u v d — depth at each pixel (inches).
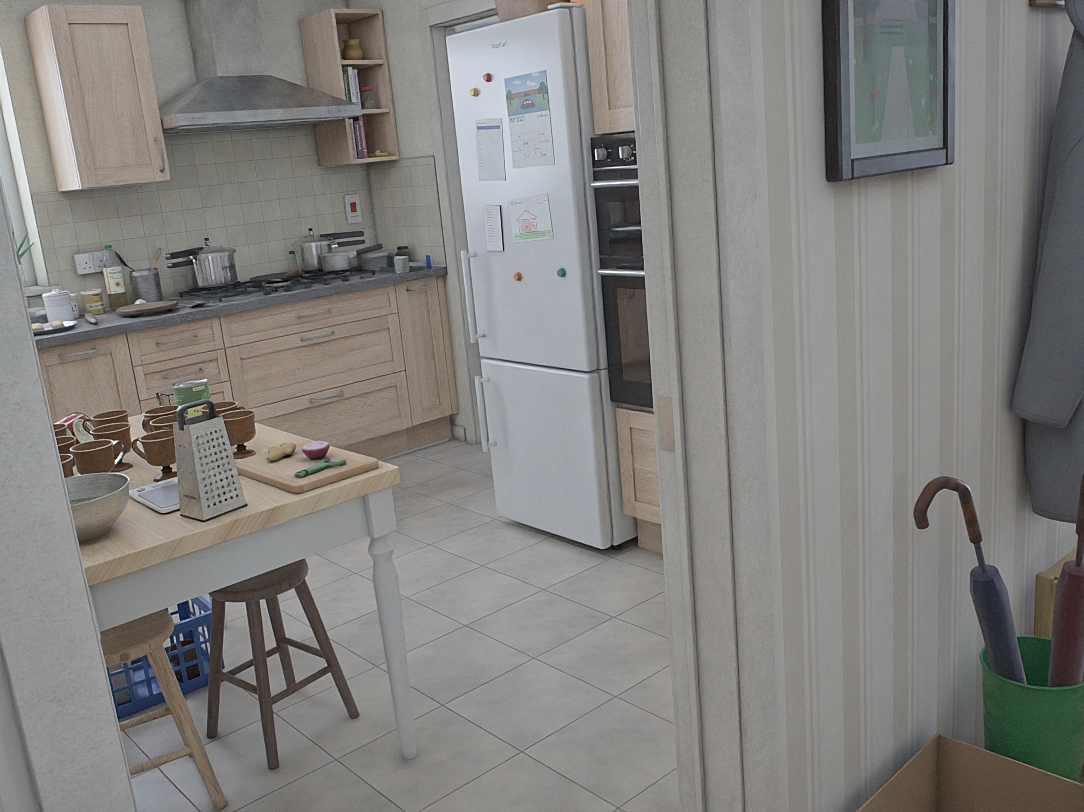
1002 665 70.81
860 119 57.24
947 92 62.94
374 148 204.65
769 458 56.84
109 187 175.80
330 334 181.26
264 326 174.71
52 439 30.77
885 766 70.96
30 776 32.06
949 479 65.51
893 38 58.48
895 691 70.51
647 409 132.77
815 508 60.65
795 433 58.25
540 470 145.45
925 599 71.77
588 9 123.36
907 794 70.71
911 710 72.53
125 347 159.05
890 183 61.75
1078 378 72.77
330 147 197.23
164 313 164.97
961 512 73.86
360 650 120.07
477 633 121.65
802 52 54.23
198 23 178.09
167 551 76.87
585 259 130.00
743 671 57.13
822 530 61.49
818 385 59.21
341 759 98.05
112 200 176.43
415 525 160.09
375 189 208.81
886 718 70.13
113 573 74.31
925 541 70.65
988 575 68.34
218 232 189.97
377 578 91.99
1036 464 78.58
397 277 189.39
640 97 52.83
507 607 127.92
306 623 128.66
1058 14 74.55
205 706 110.37
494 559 143.60
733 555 55.70
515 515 152.64
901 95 59.82
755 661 57.45
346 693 104.40
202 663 114.22
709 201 51.01
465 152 141.64
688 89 50.37
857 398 62.27
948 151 63.87
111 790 33.31
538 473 145.97
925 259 65.74
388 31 193.47
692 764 61.91
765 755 59.40
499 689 108.34
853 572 64.58
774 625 59.30
